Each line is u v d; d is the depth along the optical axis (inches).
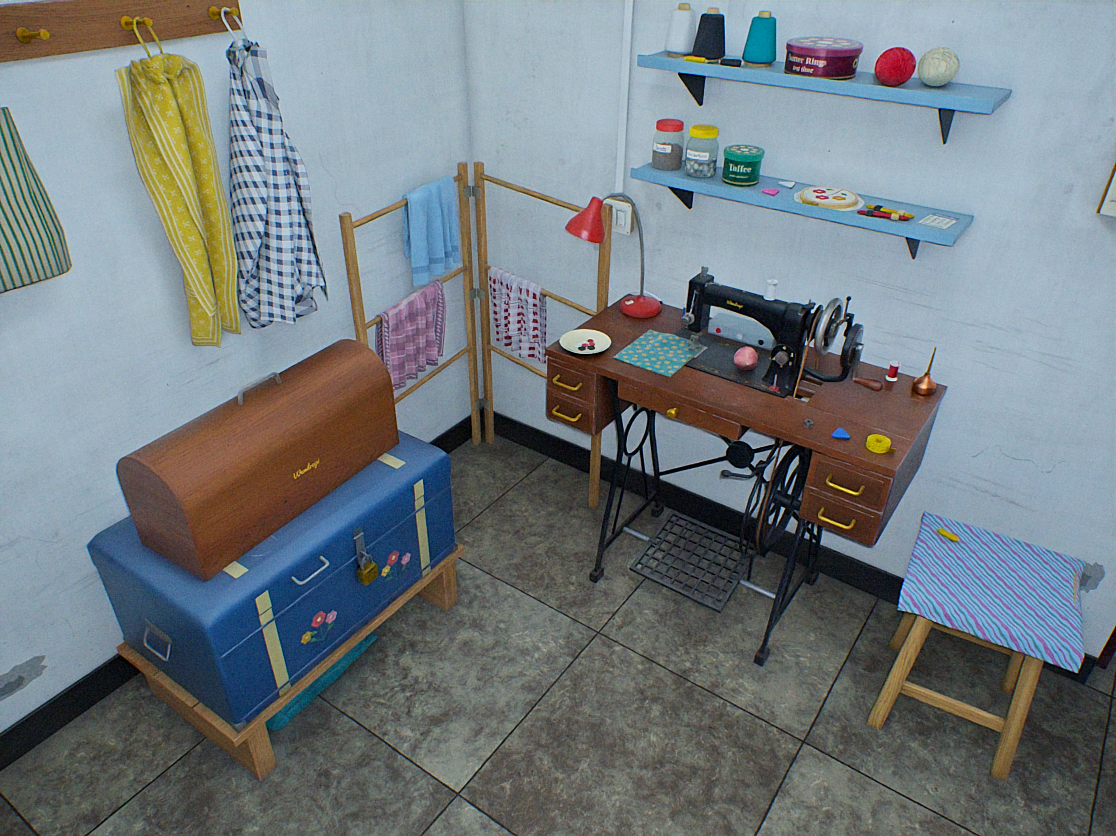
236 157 73.66
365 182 91.94
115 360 74.65
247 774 78.29
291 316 80.21
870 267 81.72
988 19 67.28
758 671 89.00
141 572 70.24
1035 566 76.89
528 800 76.36
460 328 114.70
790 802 76.54
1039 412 78.64
